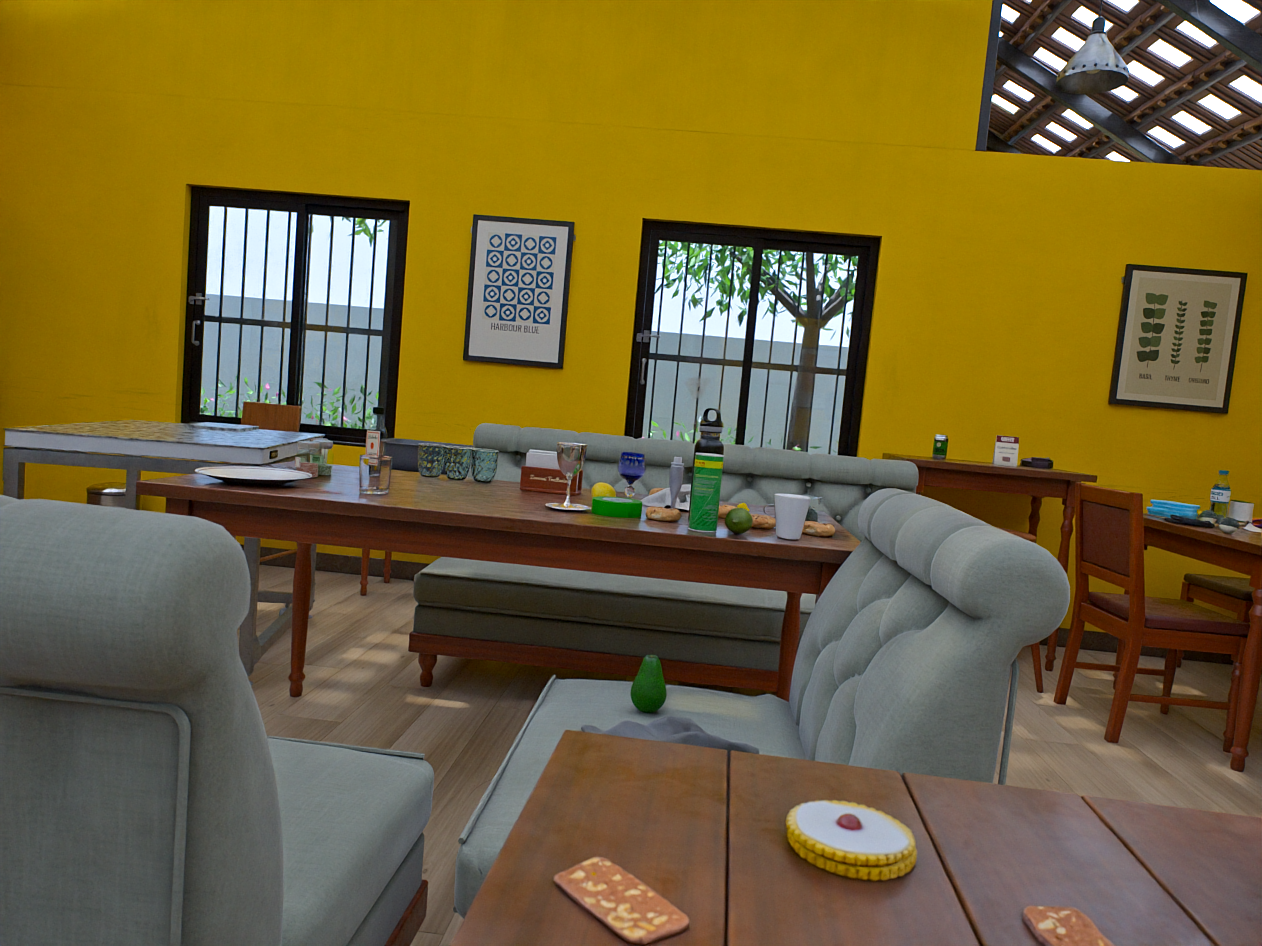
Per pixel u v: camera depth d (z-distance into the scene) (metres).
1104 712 3.338
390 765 1.398
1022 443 4.281
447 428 4.476
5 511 0.694
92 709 0.728
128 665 0.660
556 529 1.933
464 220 4.391
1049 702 3.403
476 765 2.368
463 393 4.456
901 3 4.170
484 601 2.874
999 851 0.577
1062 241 4.199
